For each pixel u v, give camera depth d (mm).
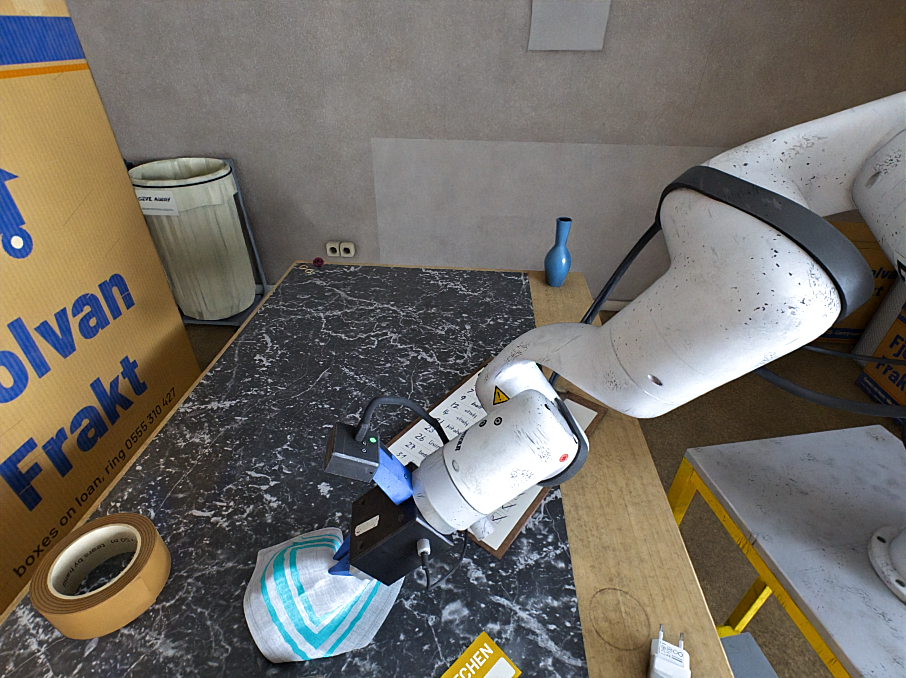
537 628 477
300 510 589
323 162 2193
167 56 1992
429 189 2227
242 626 475
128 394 858
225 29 1919
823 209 323
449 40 1882
